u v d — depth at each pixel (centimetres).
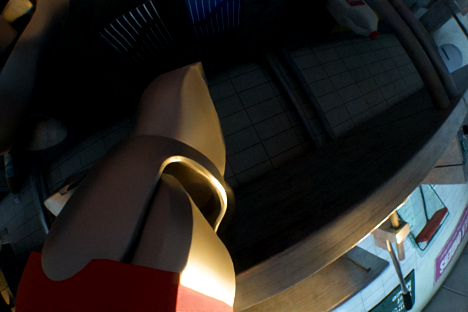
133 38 42.4
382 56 103.0
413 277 81.8
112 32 35.8
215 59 74.4
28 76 5.3
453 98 22.6
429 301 81.2
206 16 48.0
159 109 7.2
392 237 33.4
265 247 14.7
